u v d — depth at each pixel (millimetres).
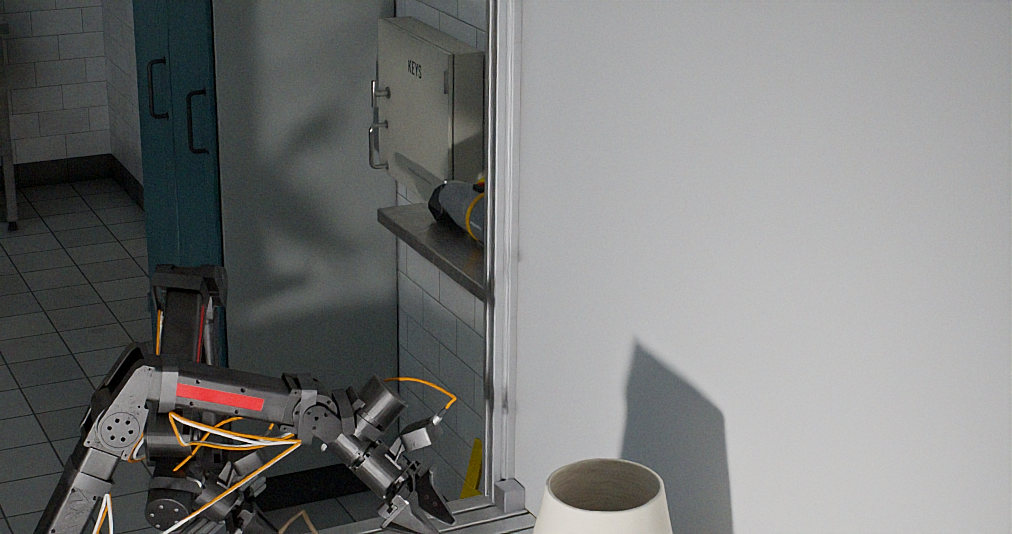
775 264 2080
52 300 5898
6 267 6195
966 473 1822
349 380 4481
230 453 2507
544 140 2564
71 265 6223
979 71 1718
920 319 1854
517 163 2643
